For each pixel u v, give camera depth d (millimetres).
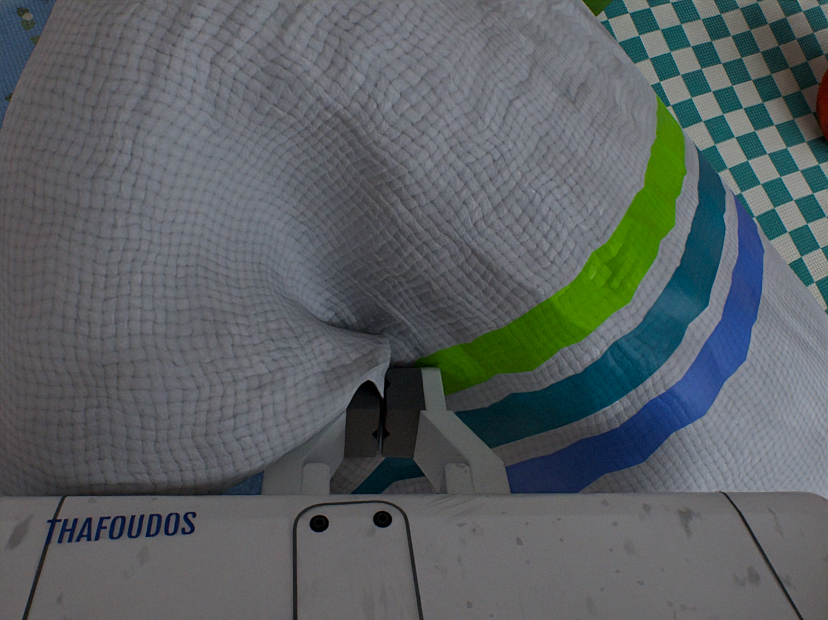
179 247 137
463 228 149
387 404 165
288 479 143
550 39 176
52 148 128
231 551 120
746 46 331
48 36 135
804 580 128
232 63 131
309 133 143
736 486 184
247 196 150
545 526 131
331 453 162
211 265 143
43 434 133
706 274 175
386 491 197
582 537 130
